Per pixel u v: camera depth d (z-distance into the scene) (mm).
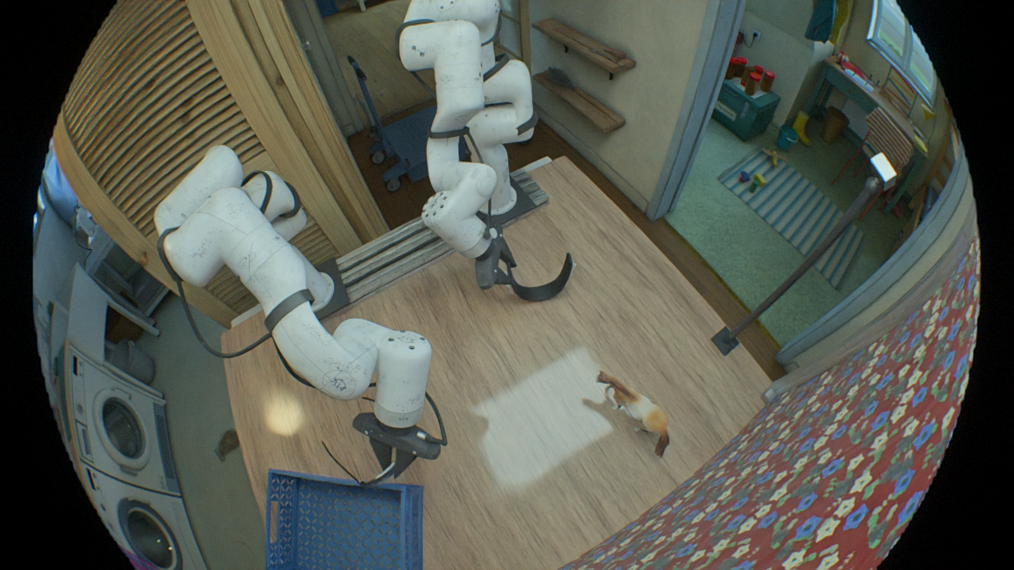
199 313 1869
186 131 715
